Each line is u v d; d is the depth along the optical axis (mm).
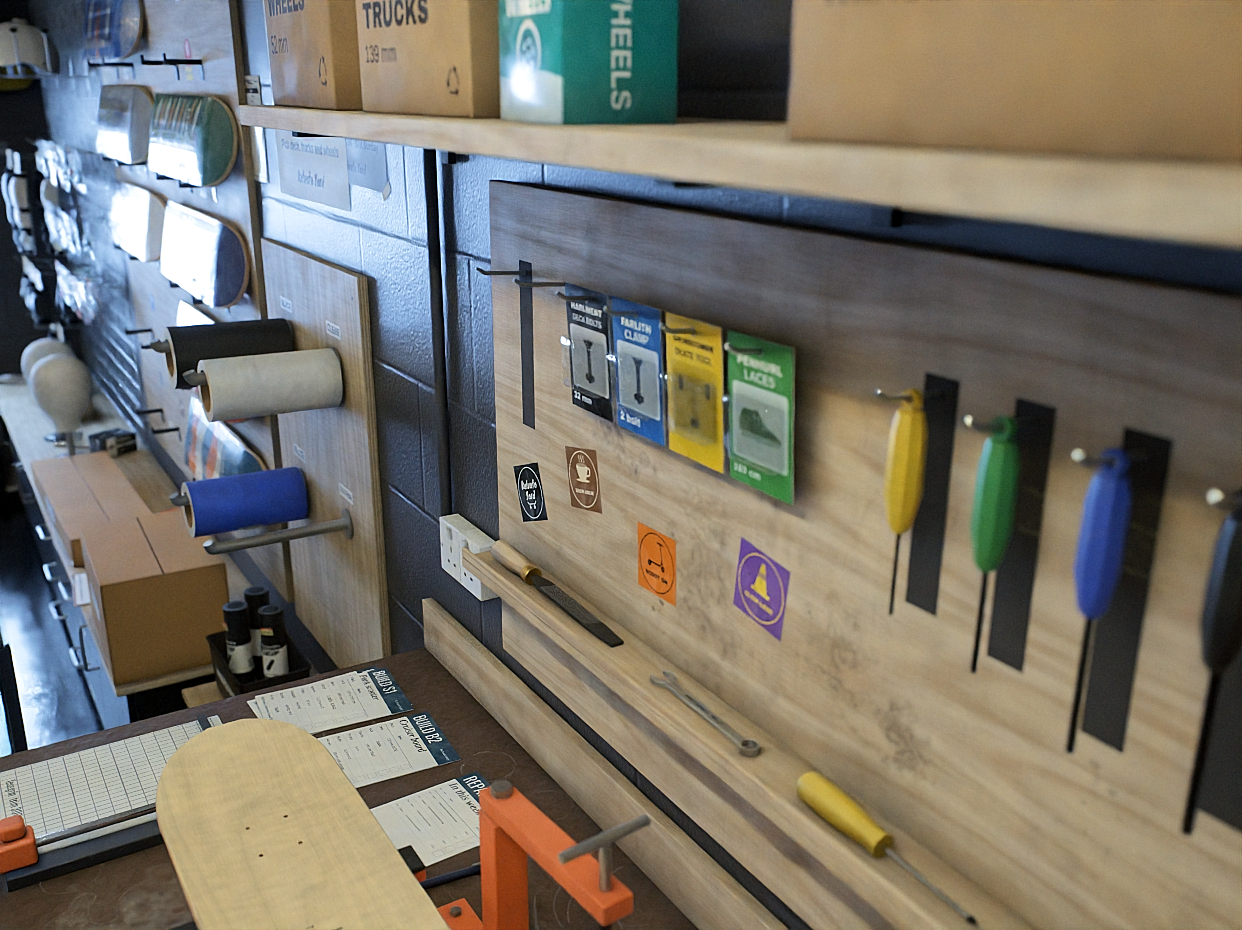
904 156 543
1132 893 788
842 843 962
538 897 1367
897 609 940
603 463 1321
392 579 2130
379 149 1828
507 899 1144
